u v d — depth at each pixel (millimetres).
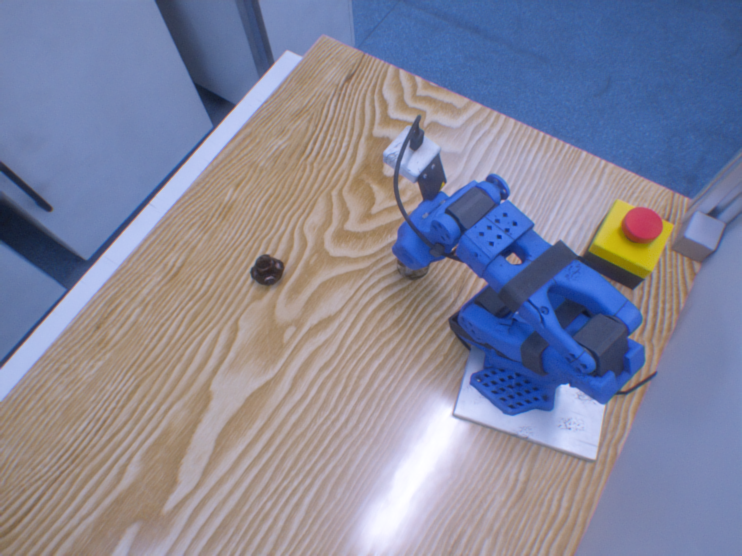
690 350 518
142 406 590
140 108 1366
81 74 1174
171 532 538
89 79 1198
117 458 568
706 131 1655
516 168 696
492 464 553
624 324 376
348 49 789
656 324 606
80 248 1434
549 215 667
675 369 529
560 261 391
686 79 1739
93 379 604
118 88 1277
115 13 1169
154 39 1294
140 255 665
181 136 1549
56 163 1236
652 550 379
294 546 529
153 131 1445
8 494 558
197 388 596
